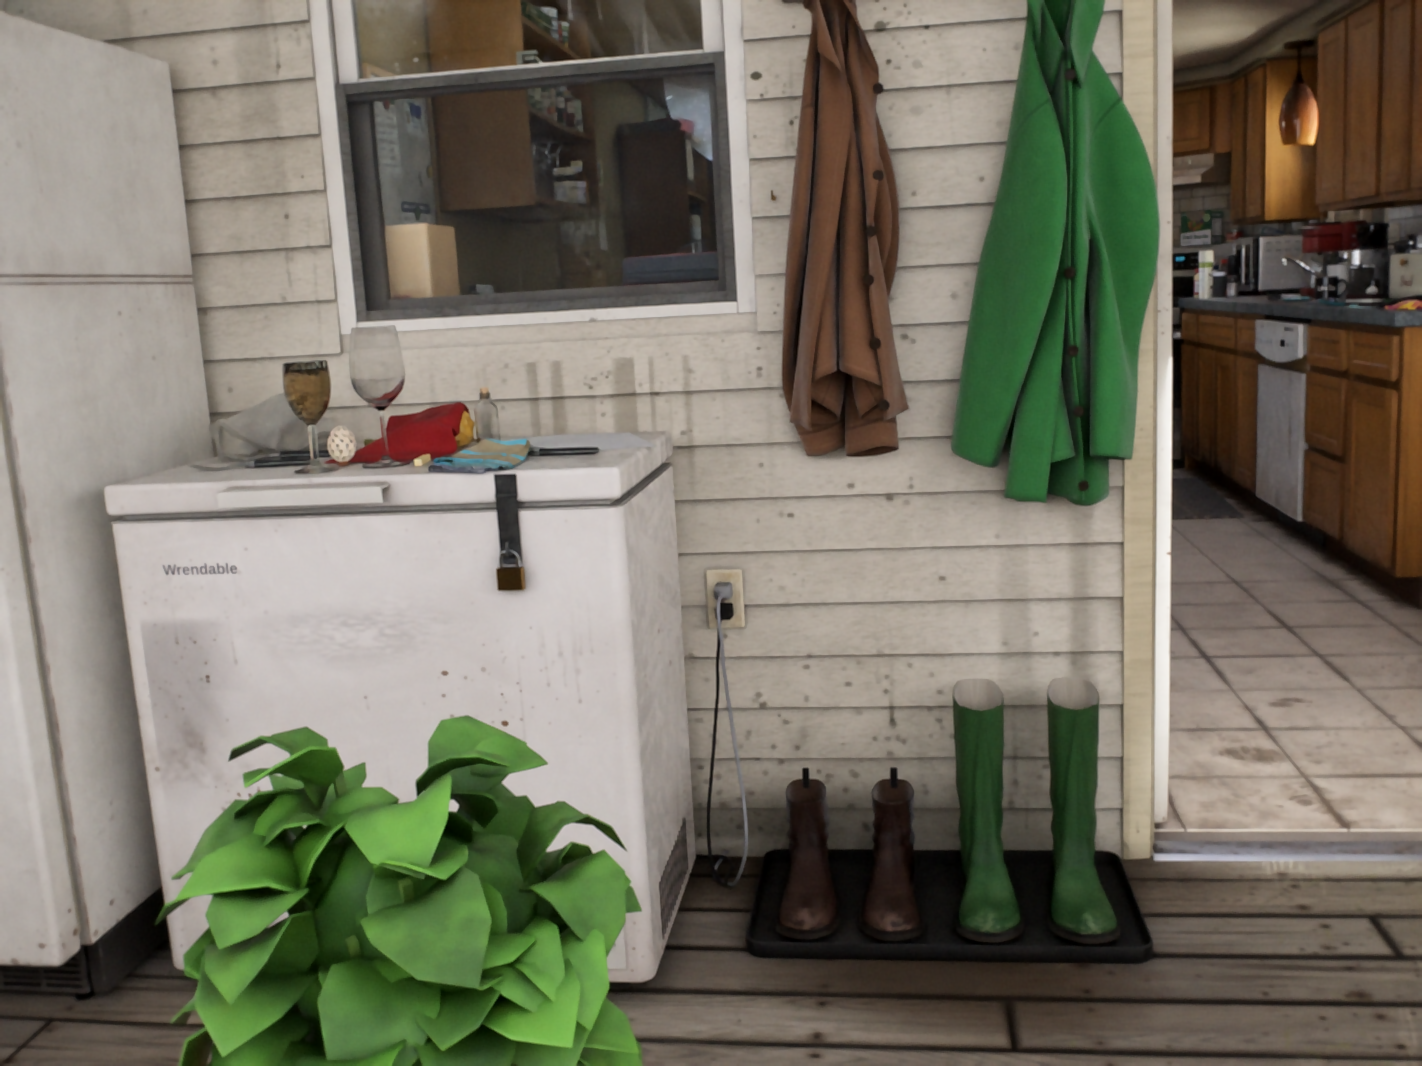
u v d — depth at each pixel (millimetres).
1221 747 2999
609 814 1998
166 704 2071
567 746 1987
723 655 2372
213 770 2080
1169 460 2453
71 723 2056
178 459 2390
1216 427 6207
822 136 2167
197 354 2466
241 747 295
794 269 2207
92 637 2117
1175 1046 1855
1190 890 2319
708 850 2375
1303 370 4921
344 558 1983
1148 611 2374
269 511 2006
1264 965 2055
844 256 2183
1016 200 2137
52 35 2052
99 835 2118
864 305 2183
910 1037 1918
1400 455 3984
